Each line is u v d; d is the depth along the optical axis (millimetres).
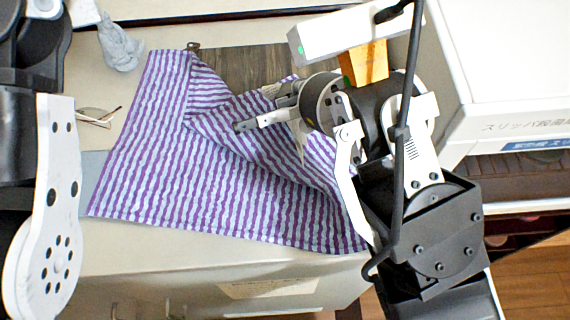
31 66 230
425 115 246
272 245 482
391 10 230
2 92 172
